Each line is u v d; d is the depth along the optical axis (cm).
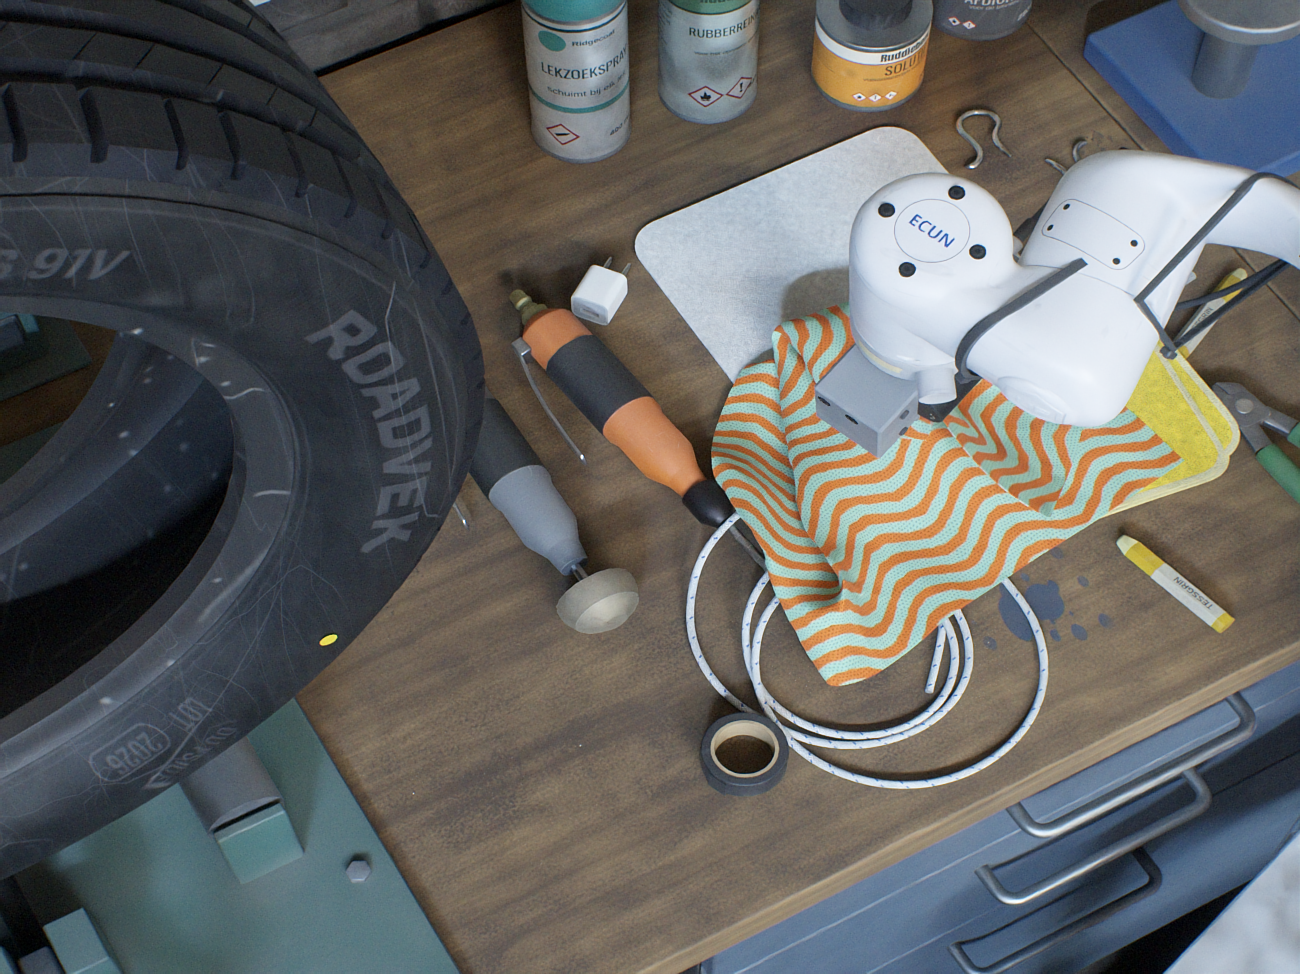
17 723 118.8
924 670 141.0
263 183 87.5
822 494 144.0
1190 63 160.8
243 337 95.0
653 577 144.2
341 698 140.1
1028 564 144.6
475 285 155.2
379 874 133.5
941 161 160.3
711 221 157.3
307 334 95.2
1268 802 188.8
